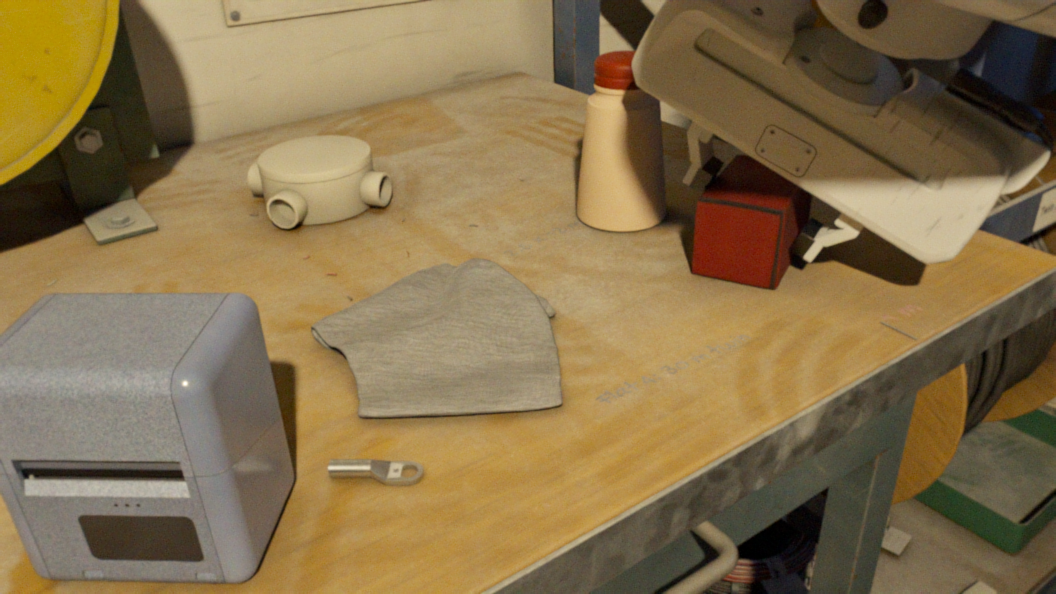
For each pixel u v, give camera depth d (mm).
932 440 906
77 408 280
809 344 451
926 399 896
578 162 691
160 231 603
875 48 393
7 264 566
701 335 462
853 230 473
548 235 576
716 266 510
